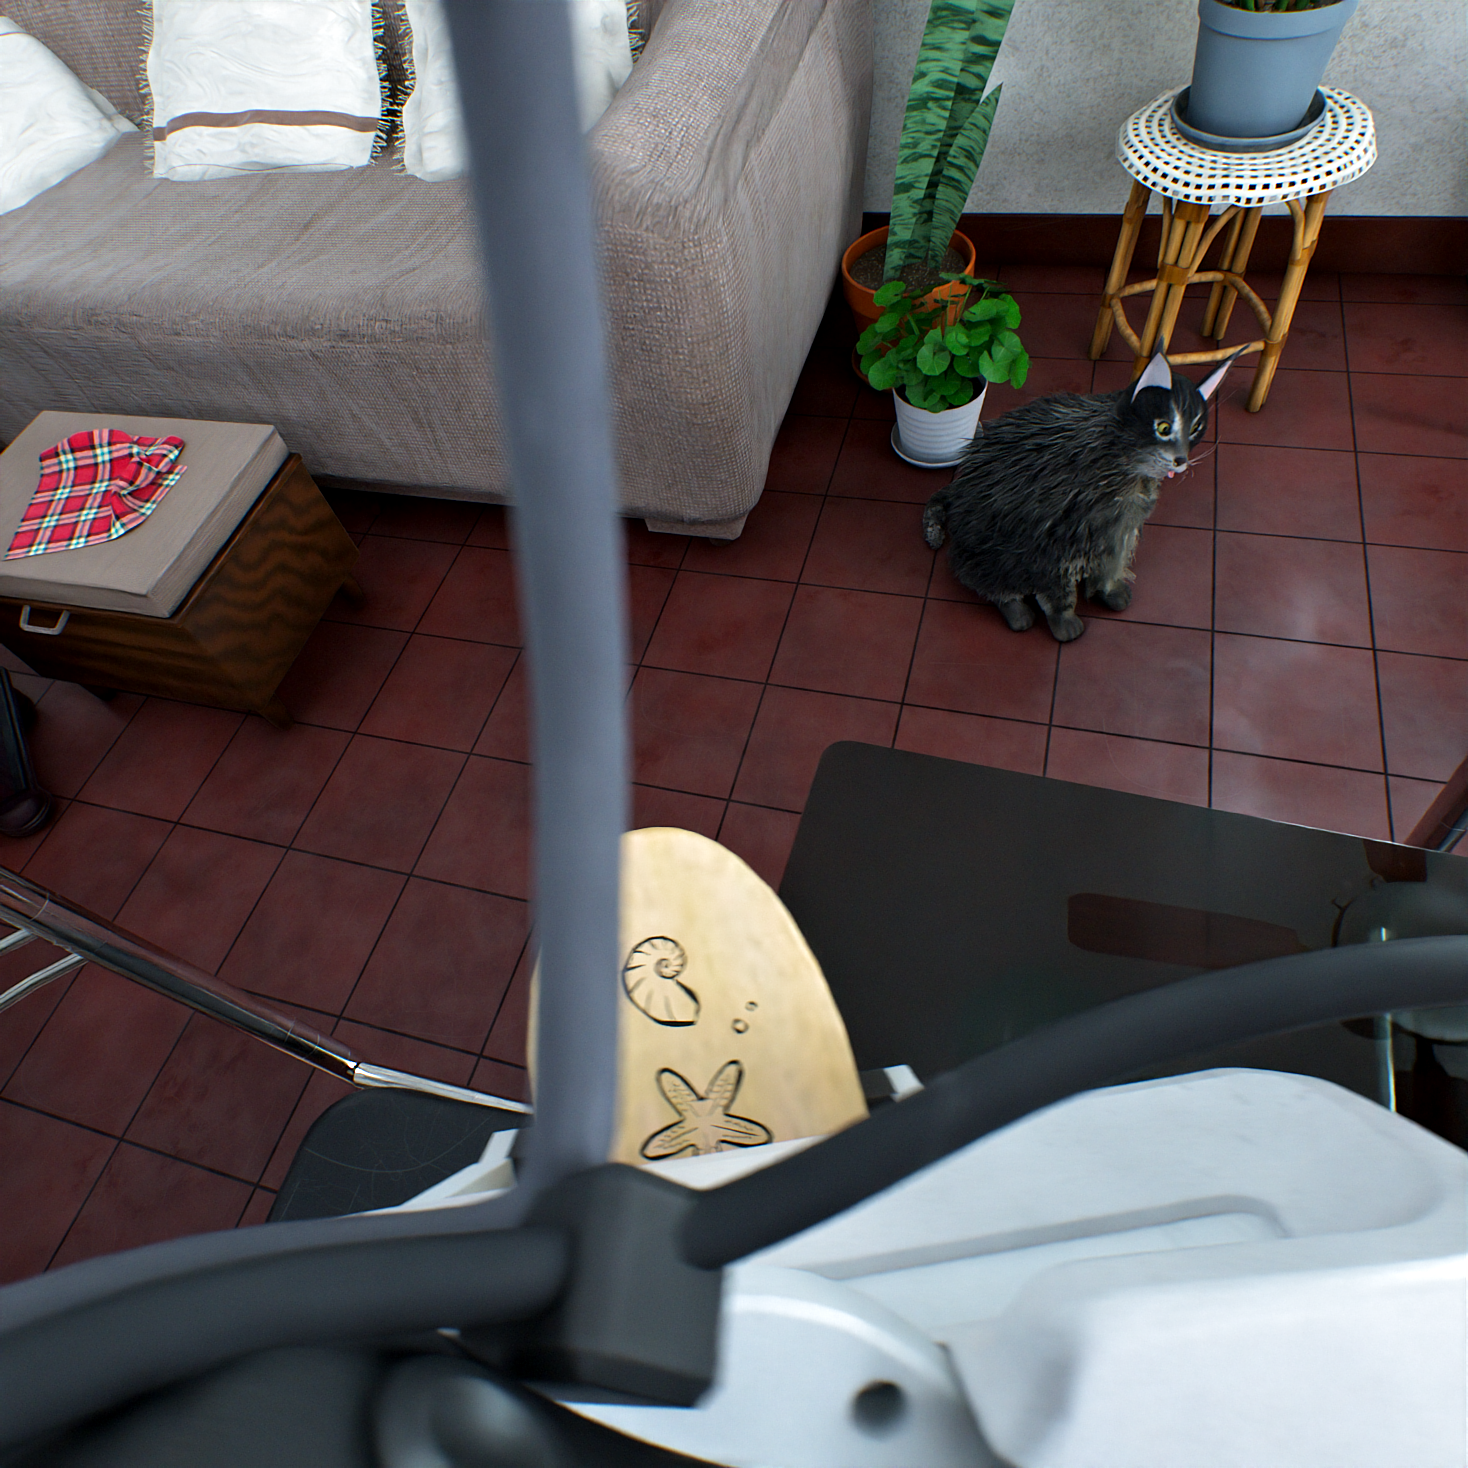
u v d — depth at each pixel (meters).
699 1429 0.093
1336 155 1.222
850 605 1.444
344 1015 1.189
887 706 1.332
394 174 1.477
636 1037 0.184
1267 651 1.294
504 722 1.413
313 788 1.395
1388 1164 0.114
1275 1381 0.086
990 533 1.305
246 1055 1.178
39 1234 1.092
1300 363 1.601
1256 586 1.357
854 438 1.654
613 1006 0.067
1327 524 1.401
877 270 1.608
